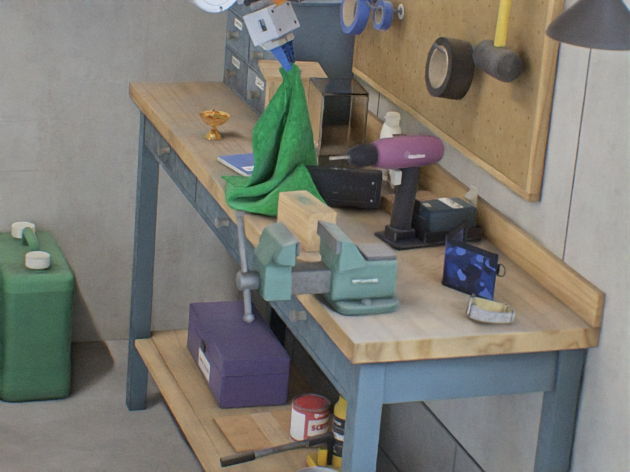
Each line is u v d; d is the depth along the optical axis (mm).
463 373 2715
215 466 3538
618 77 2674
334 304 2715
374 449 2691
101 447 4005
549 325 2730
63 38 4314
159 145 3855
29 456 3930
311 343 2865
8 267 4146
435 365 2691
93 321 4588
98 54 4360
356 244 2761
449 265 2842
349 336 2613
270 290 2660
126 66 4396
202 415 3767
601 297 2723
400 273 2904
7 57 4279
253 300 4574
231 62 4003
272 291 2662
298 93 3169
